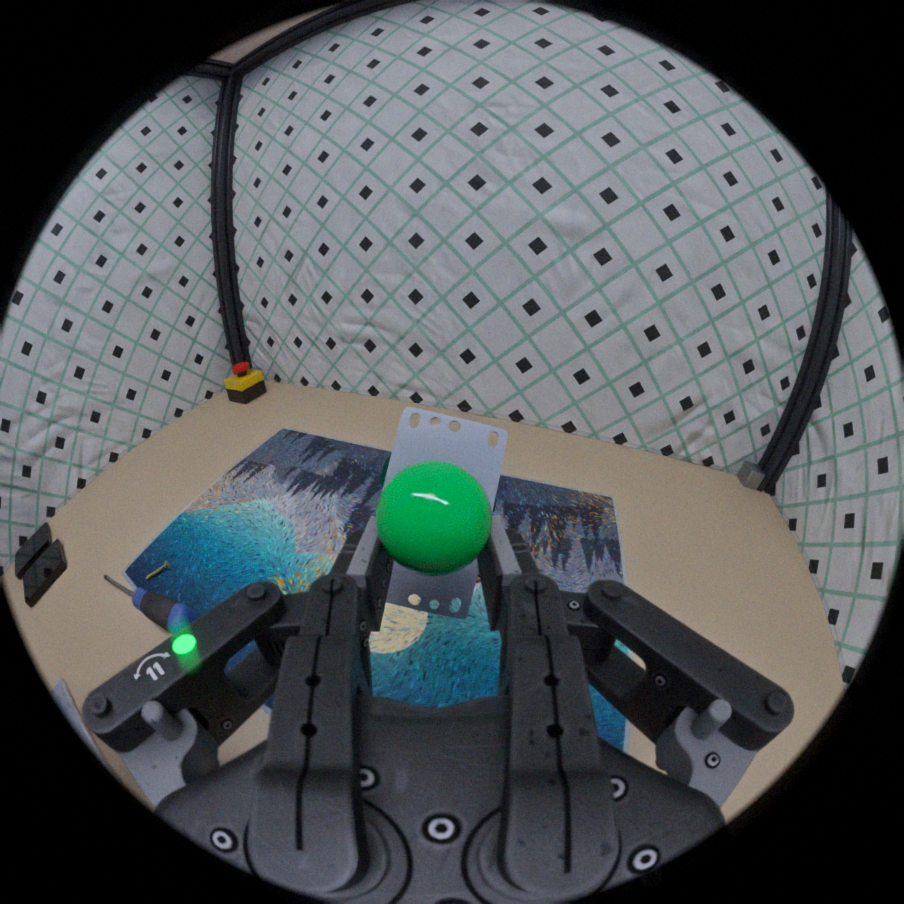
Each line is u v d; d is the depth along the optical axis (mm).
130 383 392
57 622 119
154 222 305
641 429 457
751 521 320
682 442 438
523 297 415
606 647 60
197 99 187
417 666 203
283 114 295
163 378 469
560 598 63
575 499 368
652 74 126
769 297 253
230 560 265
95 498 298
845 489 179
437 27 152
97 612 162
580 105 212
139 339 385
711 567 266
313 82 245
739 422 374
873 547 103
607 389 445
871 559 102
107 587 192
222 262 487
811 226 141
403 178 354
